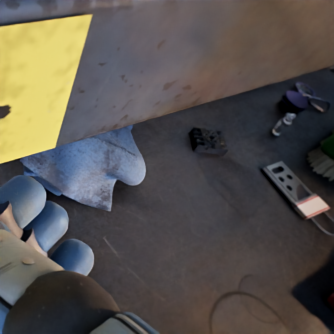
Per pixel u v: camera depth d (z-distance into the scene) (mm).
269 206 509
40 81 54
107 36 54
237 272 437
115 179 477
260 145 583
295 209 511
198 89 82
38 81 54
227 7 62
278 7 69
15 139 64
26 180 110
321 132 629
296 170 561
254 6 65
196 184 511
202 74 77
